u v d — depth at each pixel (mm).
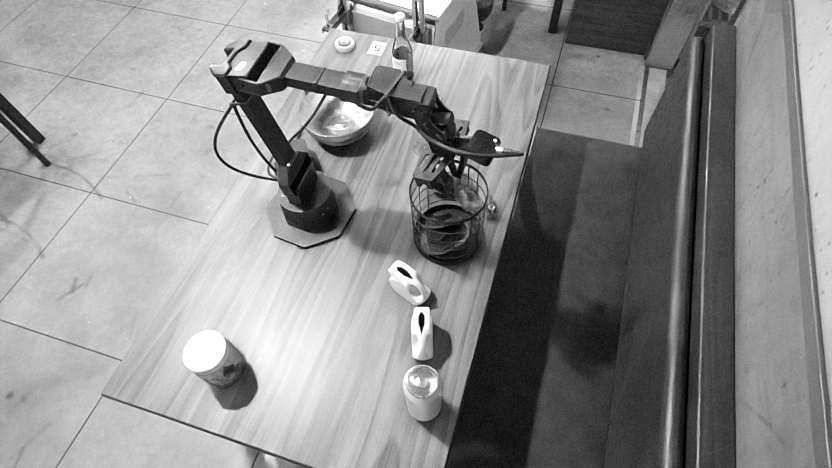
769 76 972
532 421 1206
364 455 932
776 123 890
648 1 2297
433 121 831
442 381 996
